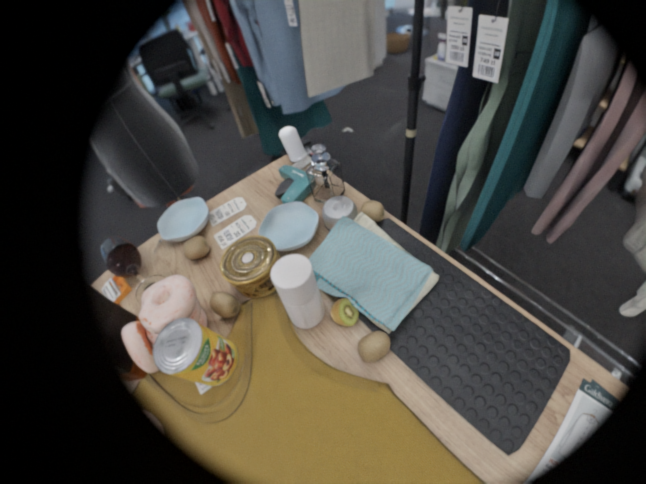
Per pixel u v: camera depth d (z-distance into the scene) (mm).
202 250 490
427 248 505
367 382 365
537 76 339
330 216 510
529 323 410
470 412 337
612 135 335
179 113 2597
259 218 570
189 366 293
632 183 1627
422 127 2351
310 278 339
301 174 613
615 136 333
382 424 334
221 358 347
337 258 474
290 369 380
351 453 312
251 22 715
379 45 3068
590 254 1491
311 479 291
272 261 425
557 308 1302
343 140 2262
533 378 358
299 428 330
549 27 291
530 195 507
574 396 339
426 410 345
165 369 288
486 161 707
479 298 441
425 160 2063
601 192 1809
